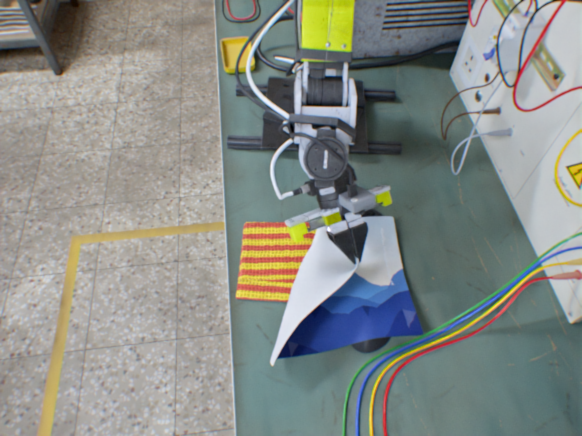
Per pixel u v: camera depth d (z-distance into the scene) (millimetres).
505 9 799
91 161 1978
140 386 1457
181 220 1813
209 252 1734
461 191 854
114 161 1980
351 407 638
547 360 679
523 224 809
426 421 629
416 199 842
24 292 1632
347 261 726
